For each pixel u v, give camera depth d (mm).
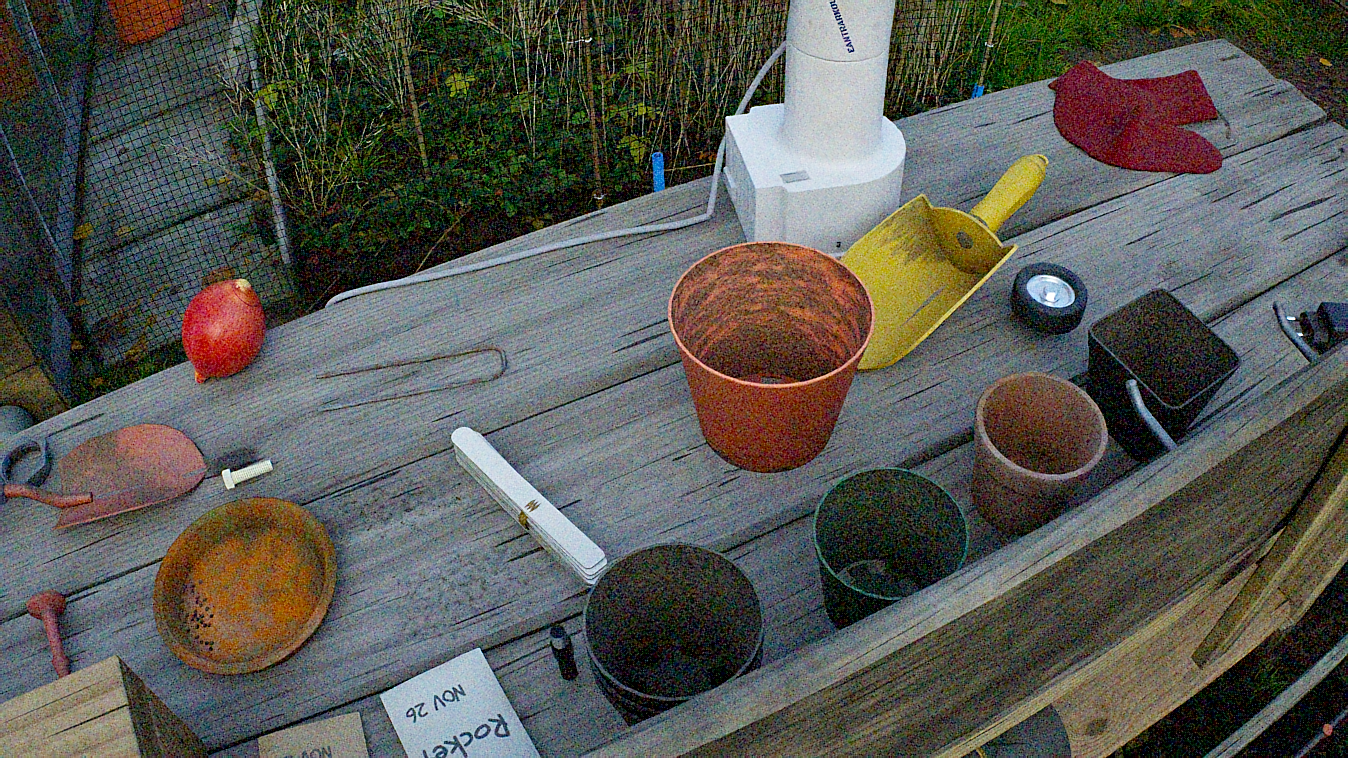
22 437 717
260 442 727
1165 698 1150
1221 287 810
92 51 2976
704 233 865
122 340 1985
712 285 696
